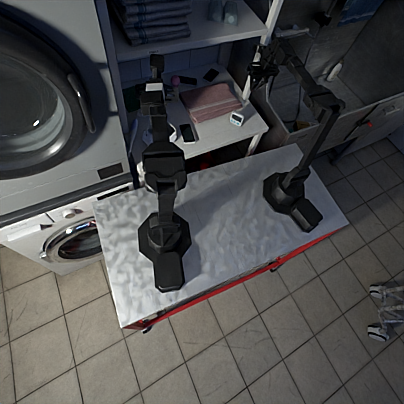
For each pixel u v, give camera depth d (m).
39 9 0.485
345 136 1.736
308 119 1.859
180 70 1.408
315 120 1.866
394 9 1.697
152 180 0.534
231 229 1.000
